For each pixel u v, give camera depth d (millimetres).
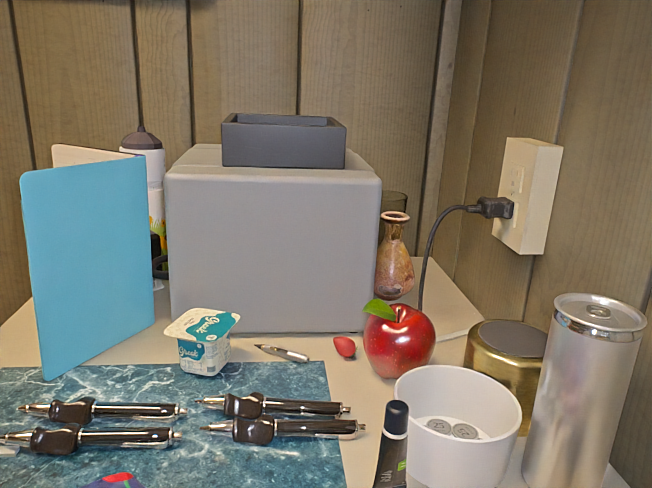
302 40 786
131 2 746
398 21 791
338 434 439
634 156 415
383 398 509
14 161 796
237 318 538
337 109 824
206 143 819
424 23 797
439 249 886
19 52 752
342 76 809
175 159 822
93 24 747
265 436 431
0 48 744
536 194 526
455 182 813
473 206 558
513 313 616
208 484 391
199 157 636
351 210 568
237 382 519
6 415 456
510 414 427
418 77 822
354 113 829
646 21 404
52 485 384
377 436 455
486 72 700
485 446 375
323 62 799
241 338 609
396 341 499
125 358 556
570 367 355
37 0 730
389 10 785
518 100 609
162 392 498
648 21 402
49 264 483
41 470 397
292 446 434
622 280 428
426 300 738
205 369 517
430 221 905
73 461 408
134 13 752
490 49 688
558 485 380
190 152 670
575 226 493
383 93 824
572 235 498
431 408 478
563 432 368
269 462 416
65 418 443
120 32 754
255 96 804
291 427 436
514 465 429
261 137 578
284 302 595
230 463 413
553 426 373
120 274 567
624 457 425
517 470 424
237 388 509
